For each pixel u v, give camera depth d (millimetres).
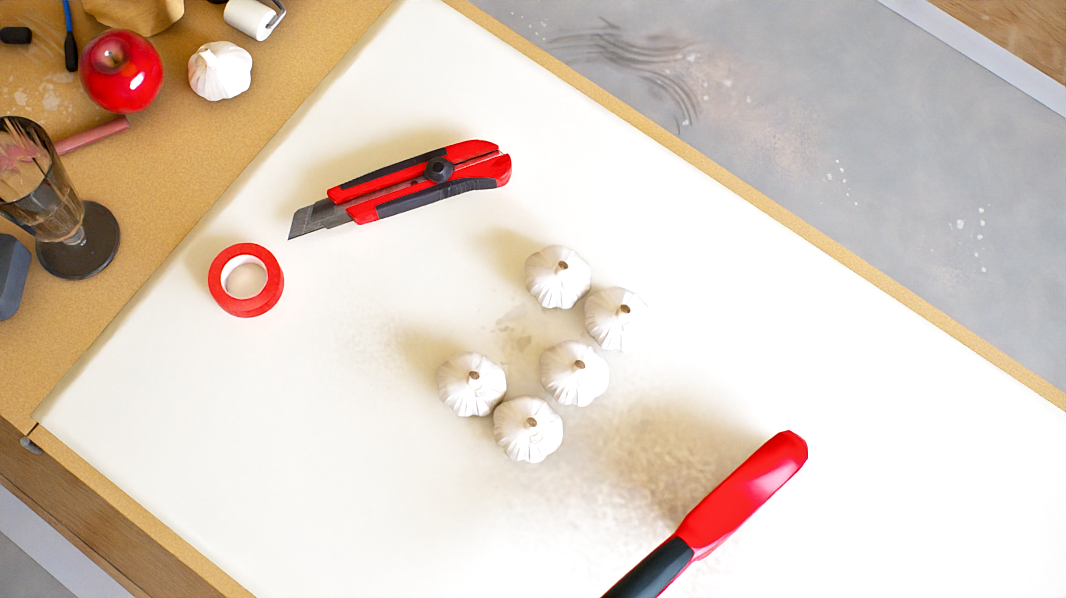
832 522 1138
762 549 1132
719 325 1194
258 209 1233
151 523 1145
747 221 1224
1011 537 1132
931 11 2123
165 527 1144
